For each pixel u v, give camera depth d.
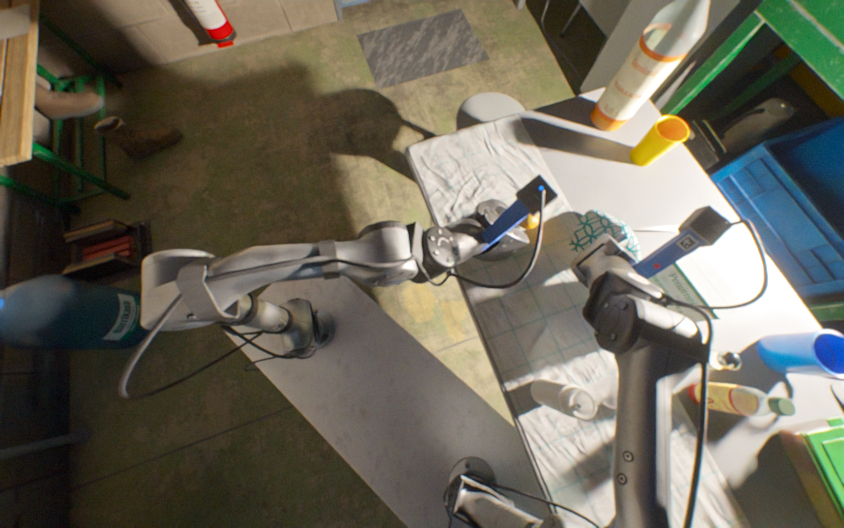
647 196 0.713
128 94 1.755
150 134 1.568
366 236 0.347
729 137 1.377
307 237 1.478
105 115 1.708
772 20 0.886
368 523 1.121
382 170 1.597
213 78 1.794
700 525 0.515
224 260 0.277
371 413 0.685
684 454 0.547
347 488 1.156
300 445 1.200
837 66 0.801
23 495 1.030
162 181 1.575
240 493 1.150
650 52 0.582
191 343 1.321
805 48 0.844
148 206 1.529
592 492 0.529
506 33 1.912
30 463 1.075
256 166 1.604
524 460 0.657
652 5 1.198
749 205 1.200
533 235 0.681
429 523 0.622
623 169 0.736
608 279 0.354
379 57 1.839
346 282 0.780
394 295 1.389
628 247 0.626
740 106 1.443
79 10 1.502
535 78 1.796
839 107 1.645
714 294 0.519
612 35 1.402
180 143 1.649
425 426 0.677
